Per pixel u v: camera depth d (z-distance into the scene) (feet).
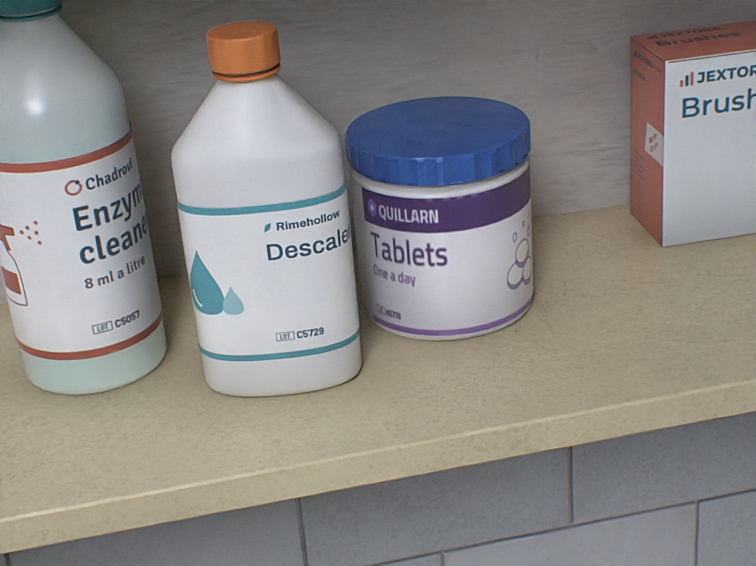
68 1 2.470
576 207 2.875
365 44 2.624
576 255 2.671
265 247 2.129
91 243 2.194
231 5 2.537
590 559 3.251
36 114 2.088
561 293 2.523
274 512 3.001
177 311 2.587
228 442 2.139
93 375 2.292
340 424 2.161
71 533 2.030
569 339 2.357
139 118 2.591
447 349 2.360
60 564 2.939
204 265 2.157
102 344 2.271
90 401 2.296
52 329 2.251
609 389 2.191
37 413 2.273
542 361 2.294
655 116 2.595
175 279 2.723
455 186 2.263
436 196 2.258
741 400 2.193
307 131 2.083
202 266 2.160
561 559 3.232
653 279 2.545
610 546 3.247
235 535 3.004
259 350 2.211
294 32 2.584
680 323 2.377
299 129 2.078
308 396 2.250
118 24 2.507
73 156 2.128
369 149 2.285
